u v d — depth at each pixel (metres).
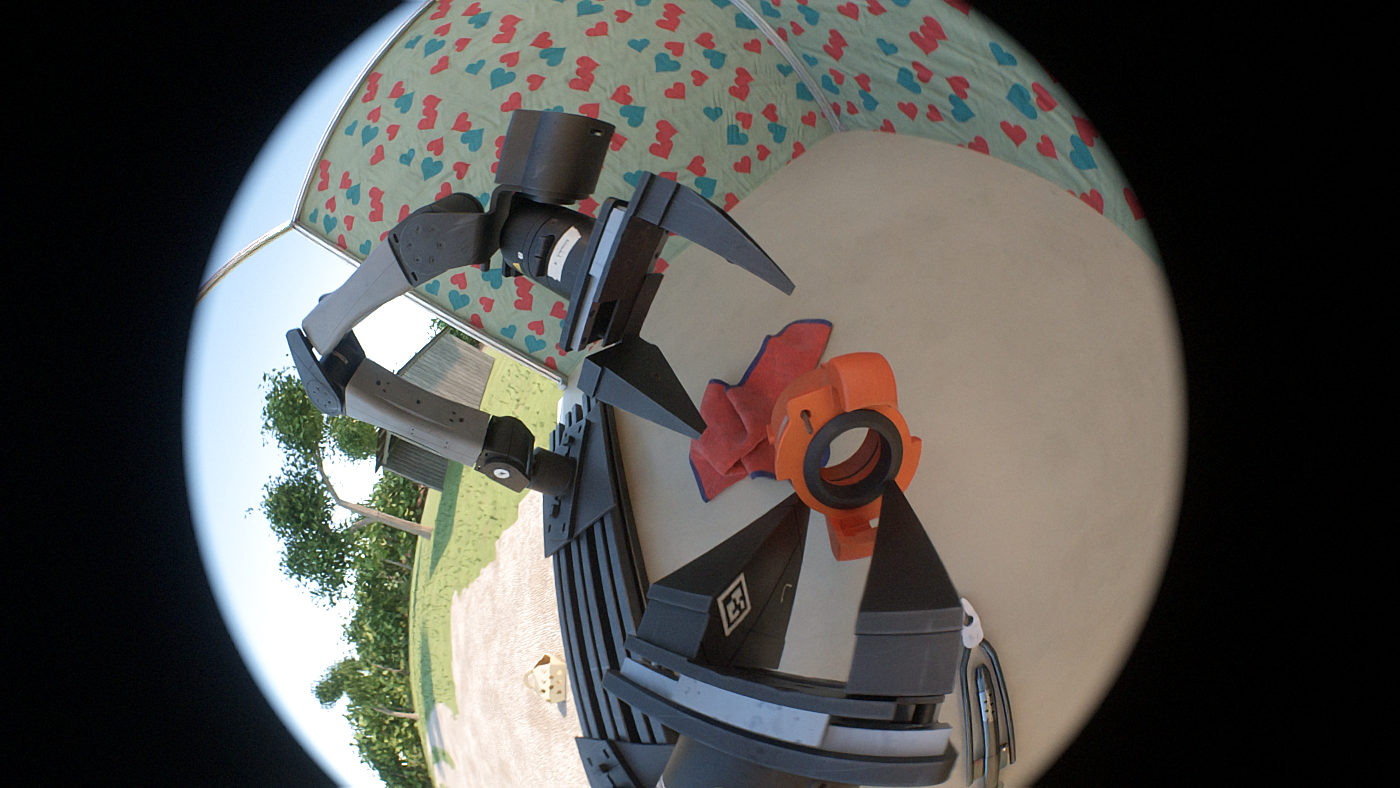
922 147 0.271
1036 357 0.138
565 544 0.401
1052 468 0.111
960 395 0.188
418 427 0.263
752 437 0.275
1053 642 0.054
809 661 0.187
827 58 0.246
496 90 0.249
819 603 0.207
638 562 0.339
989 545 0.134
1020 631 0.084
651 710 0.058
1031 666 0.060
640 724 0.205
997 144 0.141
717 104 0.387
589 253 0.150
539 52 0.216
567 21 0.174
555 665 1.567
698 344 0.445
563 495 0.415
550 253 0.166
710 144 0.453
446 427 0.289
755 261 0.127
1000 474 0.145
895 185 0.295
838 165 0.395
